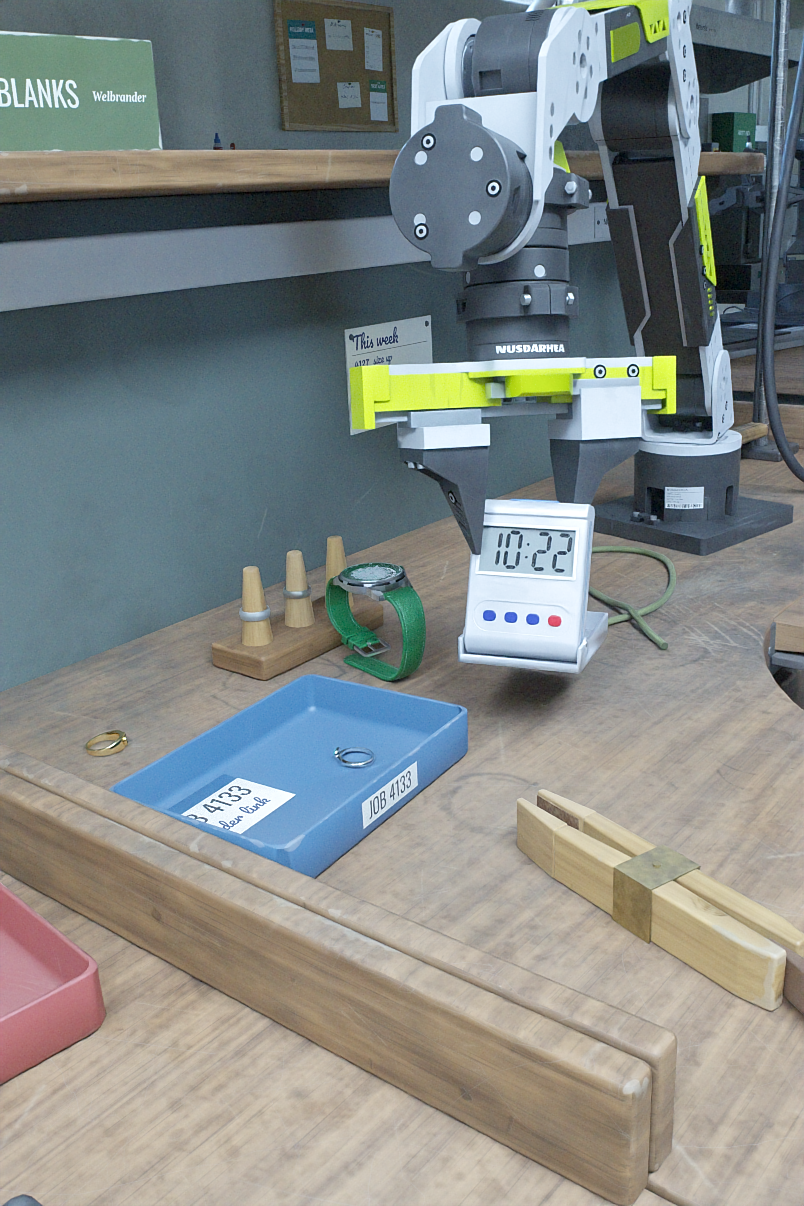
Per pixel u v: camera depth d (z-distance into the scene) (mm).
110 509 811
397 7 4508
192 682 763
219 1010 448
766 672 731
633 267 883
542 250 587
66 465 776
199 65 3814
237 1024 439
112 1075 416
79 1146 384
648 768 618
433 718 651
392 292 1007
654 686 719
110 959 482
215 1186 365
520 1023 359
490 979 381
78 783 527
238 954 438
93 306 770
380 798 567
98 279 738
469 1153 373
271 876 445
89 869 492
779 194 1075
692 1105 388
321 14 4183
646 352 955
